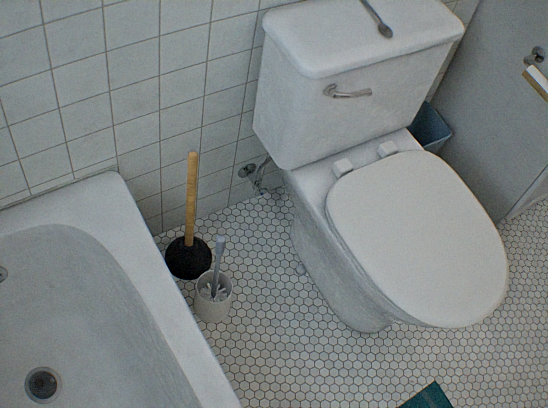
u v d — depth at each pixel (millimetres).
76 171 1243
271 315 1577
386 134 1466
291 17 1120
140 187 1428
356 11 1165
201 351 1088
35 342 1350
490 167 1741
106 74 1059
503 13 1462
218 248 1265
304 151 1296
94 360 1357
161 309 1125
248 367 1483
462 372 1548
